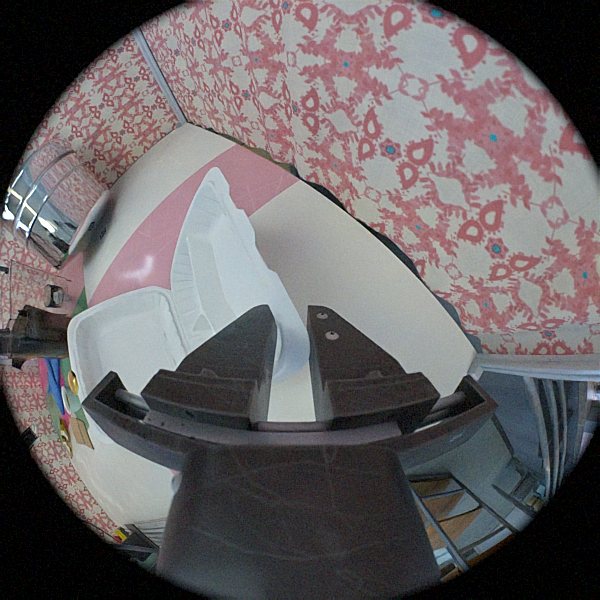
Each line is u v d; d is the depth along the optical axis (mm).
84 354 126
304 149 206
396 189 161
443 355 205
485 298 156
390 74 59
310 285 232
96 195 205
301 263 238
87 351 134
